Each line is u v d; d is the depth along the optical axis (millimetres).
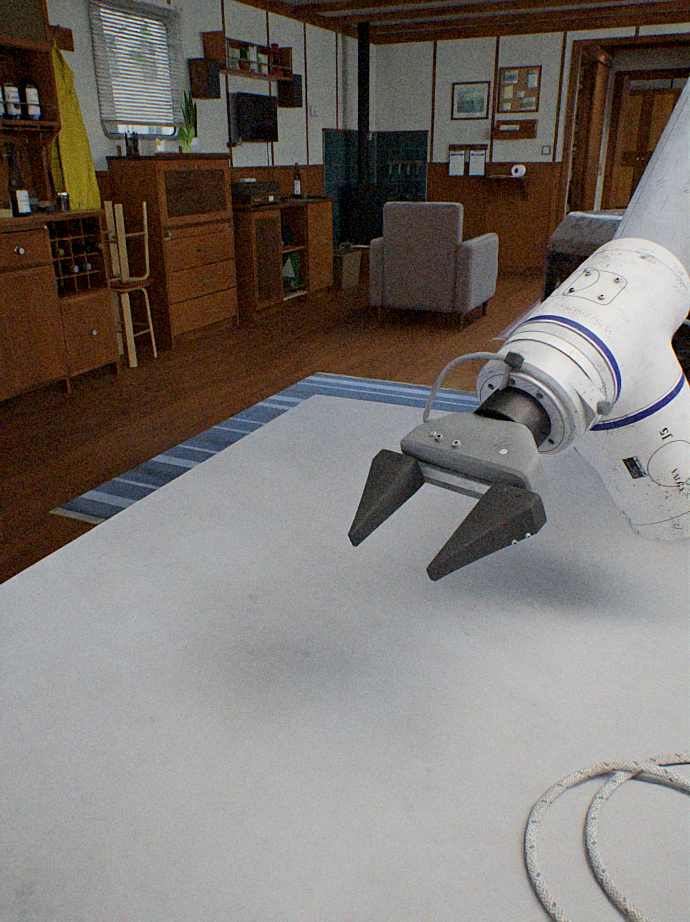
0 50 3597
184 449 3117
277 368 4311
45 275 3606
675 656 677
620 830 504
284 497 1000
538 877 463
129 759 567
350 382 4017
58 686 646
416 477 576
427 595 774
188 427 3382
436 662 672
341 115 7140
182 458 3024
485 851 489
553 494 1001
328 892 463
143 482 2804
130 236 4174
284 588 789
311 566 831
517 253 7688
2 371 3463
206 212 4859
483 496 512
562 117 7091
